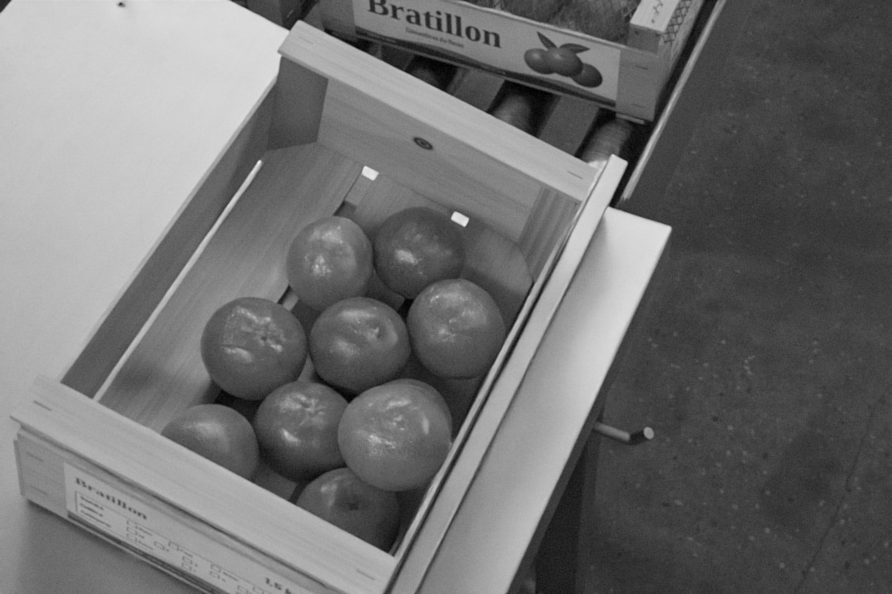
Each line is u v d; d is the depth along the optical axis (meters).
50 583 0.770
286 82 0.878
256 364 0.802
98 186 0.902
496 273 0.920
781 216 2.030
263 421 0.793
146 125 0.933
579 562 1.313
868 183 2.063
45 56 0.945
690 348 1.900
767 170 2.083
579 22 1.154
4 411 0.814
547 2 1.138
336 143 0.936
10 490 0.792
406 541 0.739
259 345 0.803
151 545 0.755
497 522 0.859
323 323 0.826
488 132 0.851
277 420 0.788
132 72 0.952
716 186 2.067
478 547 0.849
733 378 1.870
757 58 2.220
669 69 1.173
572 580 1.329
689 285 1.962
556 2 1.158
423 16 1.193
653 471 1.790
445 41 1.205
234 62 0.973
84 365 0.773
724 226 2.022
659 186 1.194
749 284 1.960
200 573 0.756
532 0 1.141
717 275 1.971
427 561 0.781
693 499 1.766
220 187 0.866
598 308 0.952
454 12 1.175
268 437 0.788
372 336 0.821
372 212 0.925
